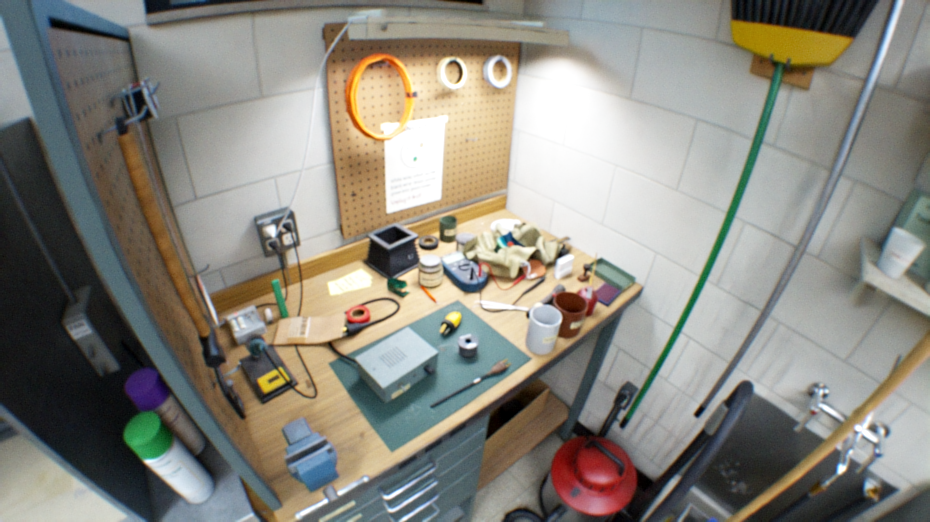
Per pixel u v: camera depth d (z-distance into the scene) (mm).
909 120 452
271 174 860
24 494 402
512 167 1407
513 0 1058
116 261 237
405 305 983
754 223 792
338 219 1053
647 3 798
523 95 1242
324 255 1051
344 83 850
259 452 598
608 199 1126
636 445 1338
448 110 1092
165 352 297
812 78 573
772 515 896
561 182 1250
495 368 803
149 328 277
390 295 1013
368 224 1101
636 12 832
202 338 403
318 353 822
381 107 948
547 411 1543
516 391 806
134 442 386
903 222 470
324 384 751
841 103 548
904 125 462
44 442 281
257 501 980
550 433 1465
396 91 953
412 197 1162
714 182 845
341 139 919
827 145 599
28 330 328
